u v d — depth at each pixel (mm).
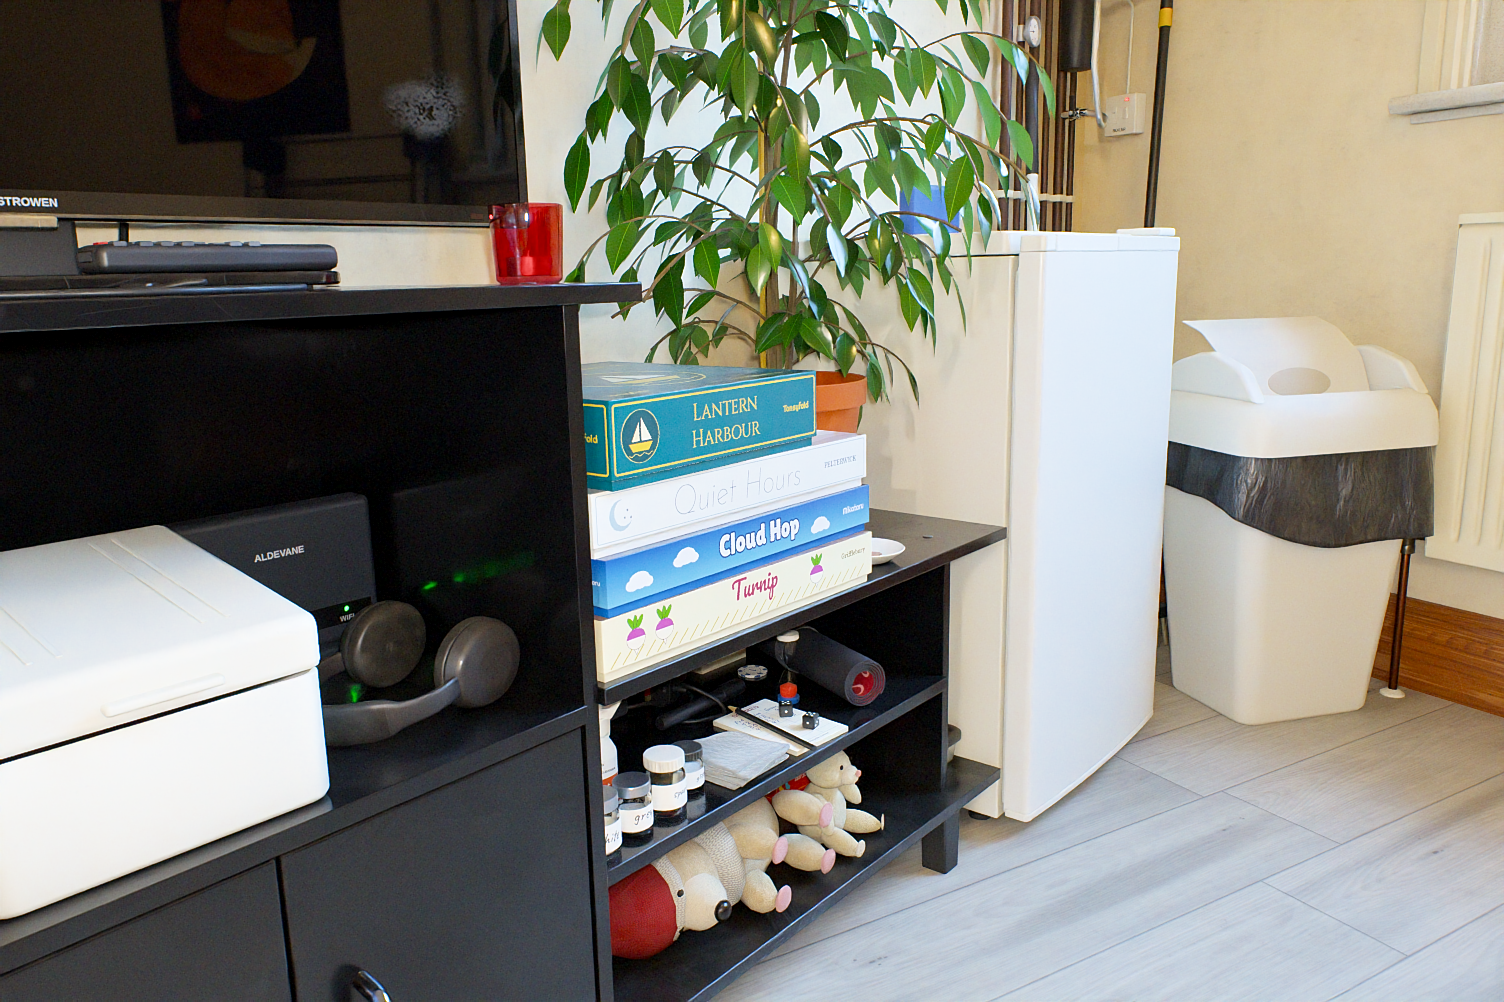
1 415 919
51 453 951
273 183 927
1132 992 1241
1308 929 1350
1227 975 1266
